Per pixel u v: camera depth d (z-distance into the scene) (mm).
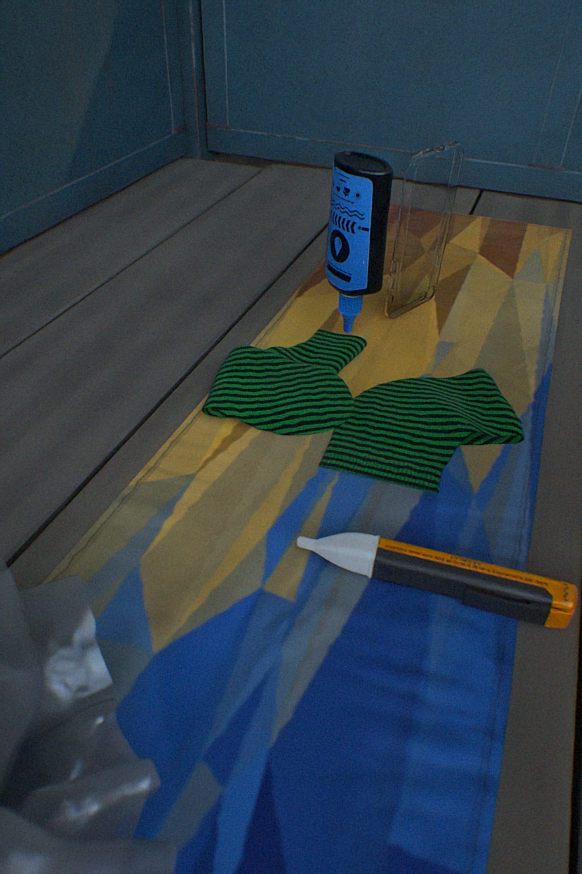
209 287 623
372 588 346
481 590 330
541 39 733
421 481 409
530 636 326
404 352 534
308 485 408
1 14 590
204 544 369
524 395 489
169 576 350
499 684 304
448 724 289
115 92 765
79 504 393
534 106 773
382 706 295
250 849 249
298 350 518
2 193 642
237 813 259
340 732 285
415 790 267
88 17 694
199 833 253
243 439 443
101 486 405
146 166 860
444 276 649
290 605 337
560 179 807
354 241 488
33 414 462
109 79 750
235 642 319
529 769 275
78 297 603
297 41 828
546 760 278
